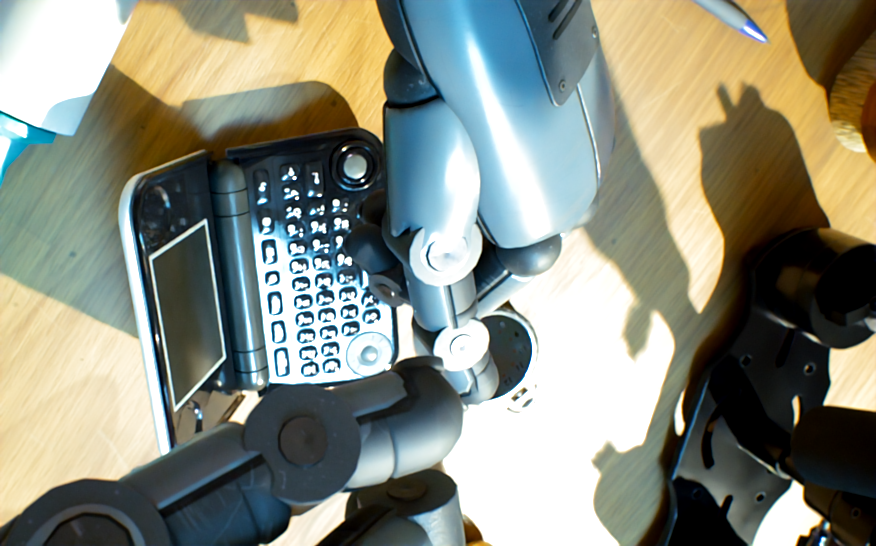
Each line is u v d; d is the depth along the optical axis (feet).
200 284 1.131
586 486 1.509
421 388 0.463
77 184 1.158
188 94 1.152
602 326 1.412
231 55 1.149
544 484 1.487
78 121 1.042
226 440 0.432
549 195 0.785
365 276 1.234
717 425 1.473
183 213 1.080
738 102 1.337
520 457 1.459
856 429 1.132
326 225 1.199
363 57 1.188
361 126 1.218
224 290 1.200
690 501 1.514
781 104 1.355
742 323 1.425
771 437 1.423
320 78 1.184
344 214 1.199
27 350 1.214
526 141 0.749
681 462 1.481
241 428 0.439
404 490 0.493
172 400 1.064
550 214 0.798
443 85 0.724
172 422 1.059
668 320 1.436
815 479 1.211
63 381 1.240
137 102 1.141
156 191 1.021
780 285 1.370
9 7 0.941
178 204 1.067
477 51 0.699
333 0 1.155
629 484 1.529
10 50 0.948
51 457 1.273
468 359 0.889
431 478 0.504
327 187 1.181
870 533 1.174
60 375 1.236
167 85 1.143
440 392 0.462
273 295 1.212
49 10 0.941
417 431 0.454
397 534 0.458
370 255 0.993
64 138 1.136
